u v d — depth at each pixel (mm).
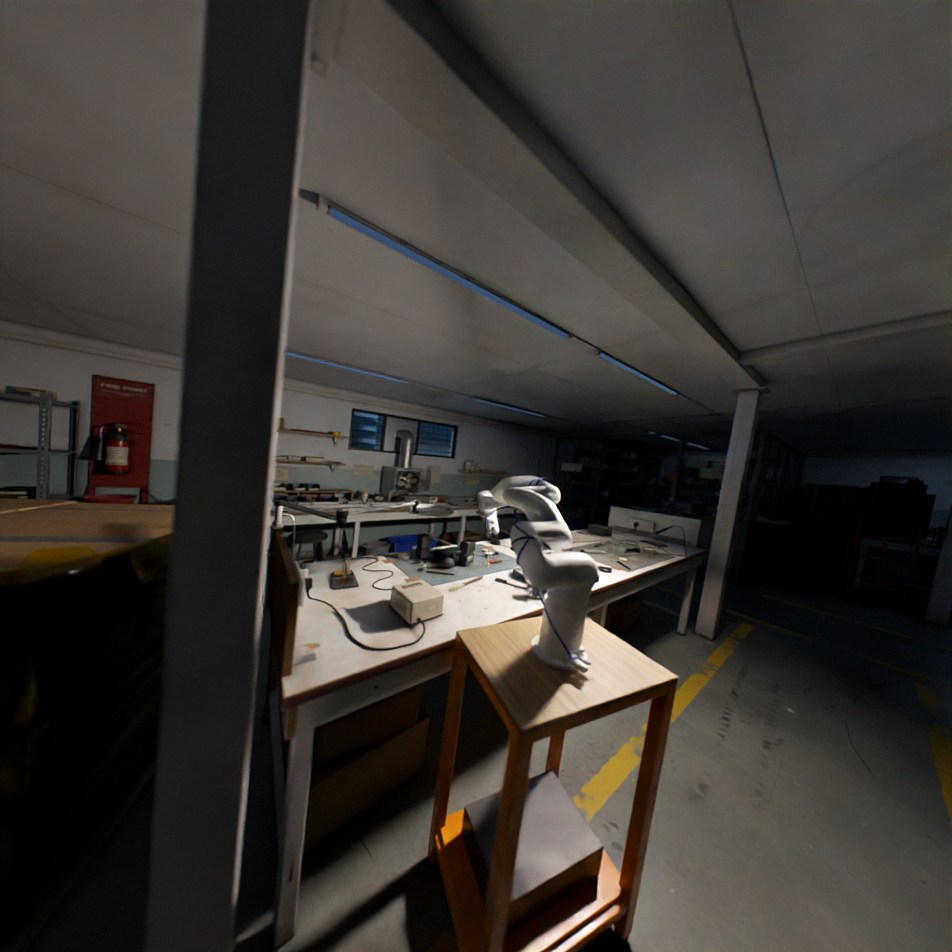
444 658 779
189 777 397
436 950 646
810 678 1678
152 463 2297
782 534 4629
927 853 890
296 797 615
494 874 514
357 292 1238
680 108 547
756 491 3210
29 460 1960
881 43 450
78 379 2036
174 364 2287
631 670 651
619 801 969
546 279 1063
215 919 437
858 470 4543
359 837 827
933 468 4045
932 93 501
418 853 804
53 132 675
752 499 3107
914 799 1047
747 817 951
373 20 427
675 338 1313
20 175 794
